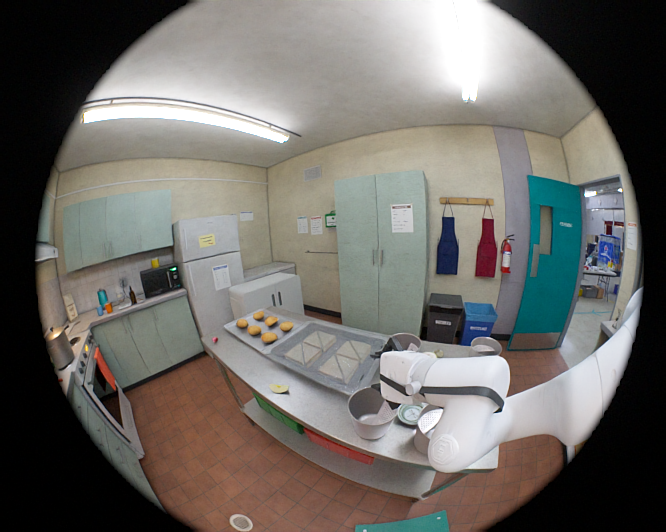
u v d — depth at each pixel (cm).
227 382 91.0
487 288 177.3
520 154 119.4
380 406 43.4
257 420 90.1
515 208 141.8
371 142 211.5
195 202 208.8
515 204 140.7
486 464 16.5
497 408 11.6
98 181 68.6
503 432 10.0
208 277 178.7
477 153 150.2
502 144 129.0
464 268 189.4
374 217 189.9
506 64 34.6
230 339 86.6
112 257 94.8
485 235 165.5
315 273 303.1
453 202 179.7
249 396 134.5
